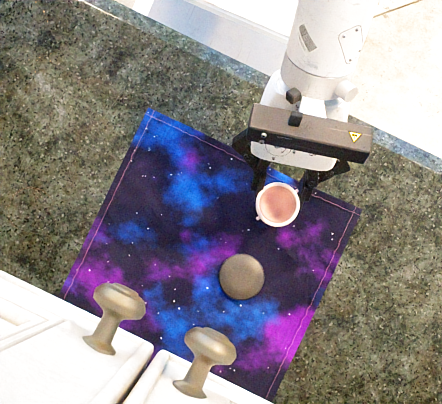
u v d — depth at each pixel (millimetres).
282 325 960
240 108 974
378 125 1888
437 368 959
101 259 964
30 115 973
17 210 968
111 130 972
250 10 1048
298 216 966
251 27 1078
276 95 789
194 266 964
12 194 969
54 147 972
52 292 964
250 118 728
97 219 966
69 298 962
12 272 965
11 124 973
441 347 960
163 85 975
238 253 964
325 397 958
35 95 974
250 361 959
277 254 964
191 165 969
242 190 968
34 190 969
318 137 727
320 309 962
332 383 958
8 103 974
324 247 965
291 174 970
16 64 976
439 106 1890
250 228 966
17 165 971
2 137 972
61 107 974
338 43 719
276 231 966
